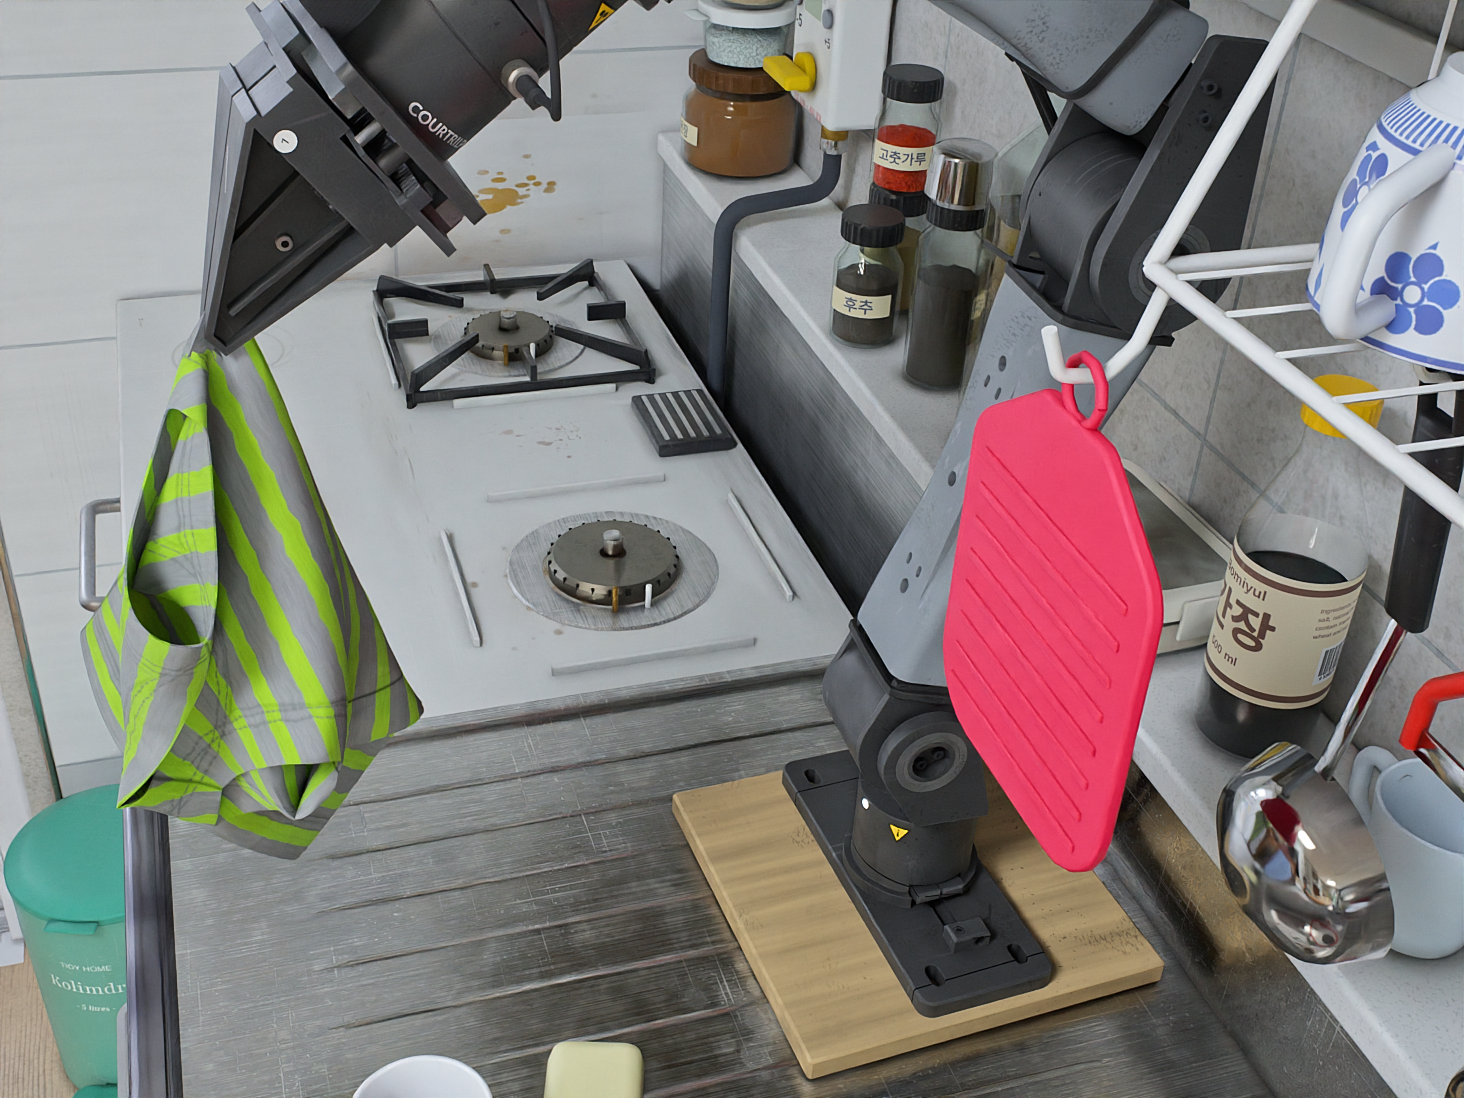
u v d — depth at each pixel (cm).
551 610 114.3
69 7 138.6
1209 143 65.2
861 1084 79.5
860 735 79.9
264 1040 80.0
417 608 114.0
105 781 181.5
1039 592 55.2
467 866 90.5
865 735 79.5
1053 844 56.7
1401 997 71.8
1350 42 78.6
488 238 161.2
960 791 81.5
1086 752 53.5
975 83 118.6
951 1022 81.2
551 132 157.4
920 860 84.7
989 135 117.6
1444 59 72.9
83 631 70.6
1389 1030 70.3
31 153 143.9
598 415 138.3
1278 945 61.8
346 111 53.4
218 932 85.6
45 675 172.1
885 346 123.2
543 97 54.7
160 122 145.9
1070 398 52.2
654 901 88.7
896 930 84.7
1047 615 54.9
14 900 161.9
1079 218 68.6
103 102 143.5
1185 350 97.3
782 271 133.8
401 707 74.0
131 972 82.4
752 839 91.2
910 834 83.8
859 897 86.6
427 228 56.2
